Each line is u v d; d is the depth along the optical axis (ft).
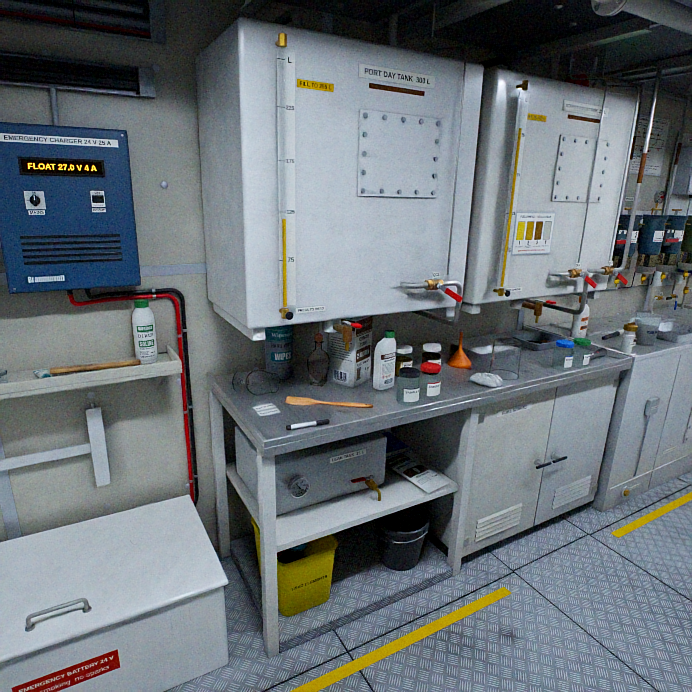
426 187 5.234
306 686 5.097
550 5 5.278
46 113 4.695
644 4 4.272
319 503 5.826
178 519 5.843
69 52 4.651
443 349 7.628
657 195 9.186
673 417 8.419
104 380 5.002
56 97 4.651
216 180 5.007
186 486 6.495
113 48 4.813
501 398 6.013
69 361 5.397
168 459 6.278
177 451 6.309
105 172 4.703
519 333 8.644
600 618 6.022
